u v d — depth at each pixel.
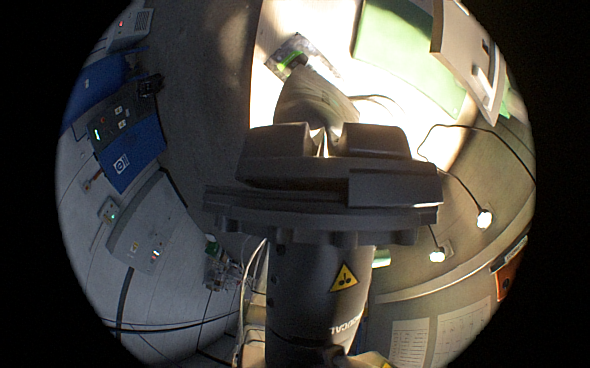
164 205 1.913
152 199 1.587
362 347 0.295
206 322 3.105
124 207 1.064
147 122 1.012
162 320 1.041
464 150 0.226
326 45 0.191
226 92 1.041
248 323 0.184
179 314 1.823
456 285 0.123
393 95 0.230
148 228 1.450
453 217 0.249
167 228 1.984
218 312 4.600
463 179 0.230
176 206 2.286
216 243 4.097
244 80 0.963
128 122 0.701
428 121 0.237
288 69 0.223
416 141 0.284
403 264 0.420
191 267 3.097
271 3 0.125
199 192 2.205
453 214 0.252
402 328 0.207
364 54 0.170
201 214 2.857
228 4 0.417
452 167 0.286
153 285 1.358
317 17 0.147
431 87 0.162
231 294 6.859
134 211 1.156
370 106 0.262
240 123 1.251
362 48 0.162
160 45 0.535
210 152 1.544
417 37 0.099
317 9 0.132
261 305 0.214
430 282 0.220
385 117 0.269
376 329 0.324
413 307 0.238
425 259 0.314
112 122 0.457
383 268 0.540
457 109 0.158
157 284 1.500
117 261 0.628
